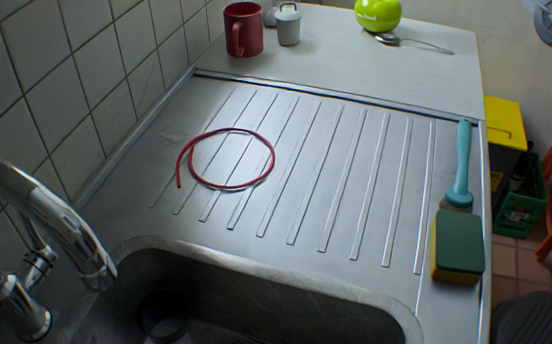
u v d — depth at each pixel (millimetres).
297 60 899
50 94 522
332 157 689
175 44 808
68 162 588
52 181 561
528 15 1343
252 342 638
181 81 833
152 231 587
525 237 1621
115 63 644
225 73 870
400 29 1012
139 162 689
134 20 662
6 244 490
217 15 952
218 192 635
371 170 665
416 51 931
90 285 262
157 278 608
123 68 668
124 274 565
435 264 507
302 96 812
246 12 916
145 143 723
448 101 789
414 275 528
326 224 589
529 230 1588
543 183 1537
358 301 504
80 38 552
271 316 584
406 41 965
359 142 714
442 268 500
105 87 635
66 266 543
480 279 517
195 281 589
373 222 592
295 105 789
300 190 639
